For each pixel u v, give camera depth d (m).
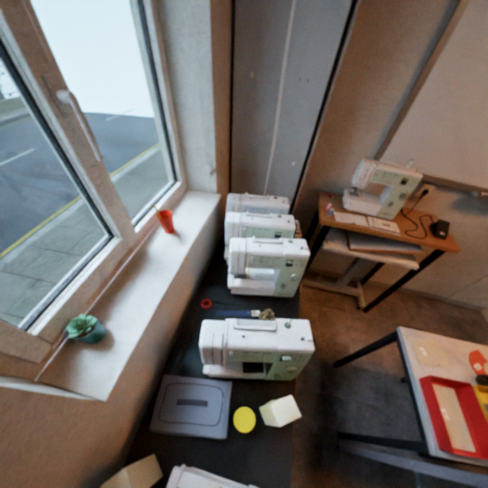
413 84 0.889
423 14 0.703
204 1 0.530
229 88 0.881
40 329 0.445
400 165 1.056
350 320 1.843
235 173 1.213
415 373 0.825
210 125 0.801
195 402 0.678
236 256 0.796
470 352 0.898
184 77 0.695
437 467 0.635
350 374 1.544
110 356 0.523
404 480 1.172
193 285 1.031
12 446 0.285
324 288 1.965
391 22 0.747
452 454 0.658
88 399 0.438
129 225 0.697
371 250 1.294
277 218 0.933
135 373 0.627
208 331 0.565
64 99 0.354
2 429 0.267
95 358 0.517
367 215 1.262
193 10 0.549
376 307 1.956
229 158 1.166
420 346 0.898
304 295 1.981
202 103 0.753
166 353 0.859
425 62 0.818
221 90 0.793
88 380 0.484
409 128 1.013
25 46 0.287
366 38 0.806
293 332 0.582
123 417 0.607
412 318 1.908
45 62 0.322
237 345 0.551
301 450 1.238
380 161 1.072
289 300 1.007
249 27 0.707
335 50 0.710
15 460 0.293
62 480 0.400
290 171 1.134
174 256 0.761
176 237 0.828
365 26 0.777
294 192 1.233
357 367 1.581
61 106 0.365
